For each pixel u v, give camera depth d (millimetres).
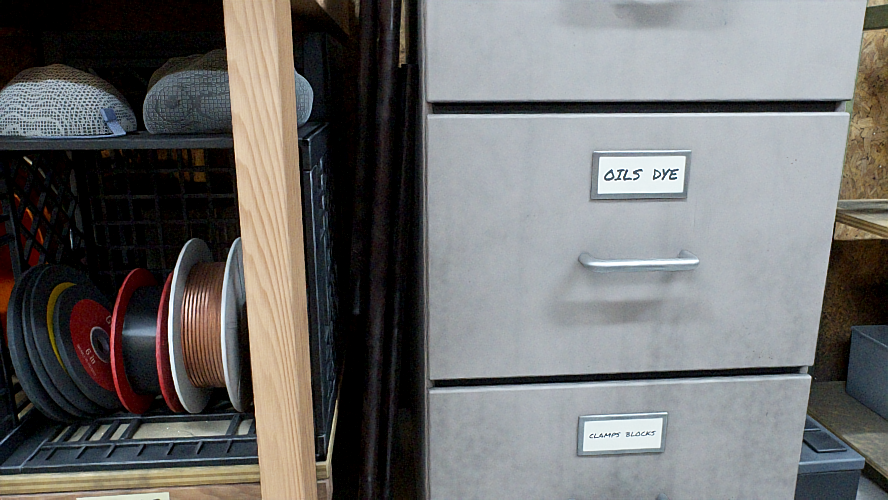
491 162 697
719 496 824
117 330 708
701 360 775
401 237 780
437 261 719
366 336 782
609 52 680
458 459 781
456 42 665
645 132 703
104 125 651
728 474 817
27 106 635
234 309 730
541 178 706
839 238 1426
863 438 1200
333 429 767
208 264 763
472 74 674
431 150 689
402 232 778
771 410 800
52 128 631
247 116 515
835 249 1431
